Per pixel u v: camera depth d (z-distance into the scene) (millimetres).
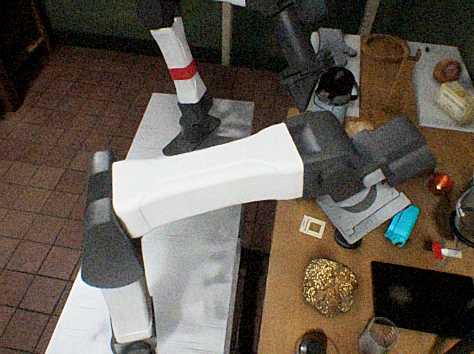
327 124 386
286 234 878
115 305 500
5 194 2024
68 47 2990
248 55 2805
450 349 579
